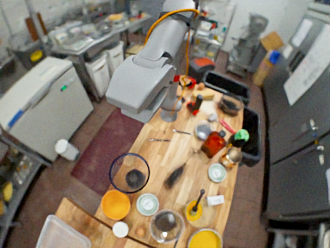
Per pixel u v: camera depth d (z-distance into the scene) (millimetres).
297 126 1147
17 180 840
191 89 962
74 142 1498
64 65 1051
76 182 1239
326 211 497
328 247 359
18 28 1212
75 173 1281
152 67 209
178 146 701
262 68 2457
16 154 945
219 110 880
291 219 887
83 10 2274
